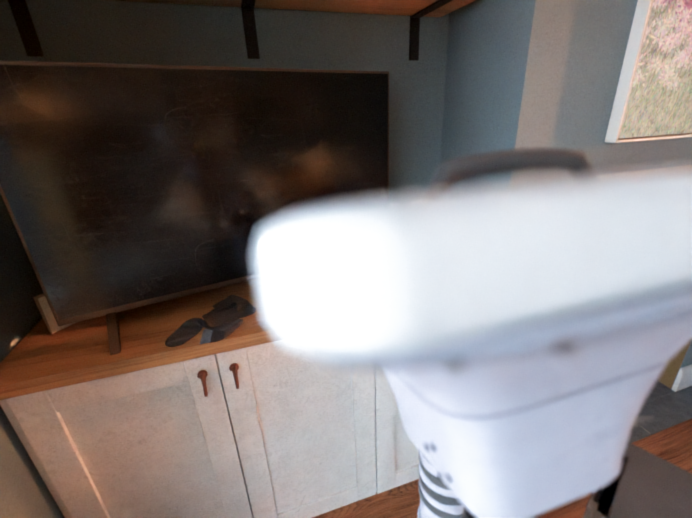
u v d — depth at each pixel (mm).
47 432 832
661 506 338
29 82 676
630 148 1159
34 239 757
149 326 936
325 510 1266
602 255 67
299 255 59
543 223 63
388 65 1204
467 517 267
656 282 74
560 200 66
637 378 192
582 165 217
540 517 1326
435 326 59
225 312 977
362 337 58
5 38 885
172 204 867
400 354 72
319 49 1119
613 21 966
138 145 794
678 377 1855
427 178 1410
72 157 744
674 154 1236
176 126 818
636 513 333
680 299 81
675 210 72
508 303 62
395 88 1240
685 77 1074
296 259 59
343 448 1191
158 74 770
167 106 797
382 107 1064
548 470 197
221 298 1068
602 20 954
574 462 202
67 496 911
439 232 58
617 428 206
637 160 1189
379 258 56
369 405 1143
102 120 748
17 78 666
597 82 1022
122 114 761
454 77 1232
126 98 756
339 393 1094
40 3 882
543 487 199
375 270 56
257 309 1000
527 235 62
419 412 225
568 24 926
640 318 77
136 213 835
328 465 1198
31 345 873
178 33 991
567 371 156
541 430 182
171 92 792
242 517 1144
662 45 1003
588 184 69
